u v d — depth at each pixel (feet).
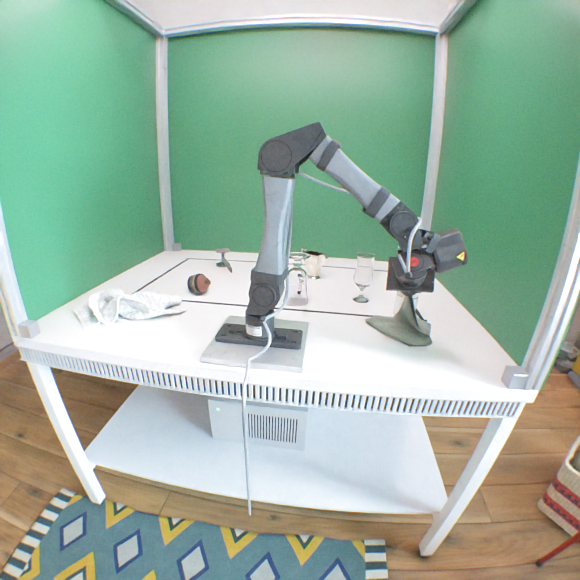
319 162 1.655
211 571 2.657
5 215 2.052
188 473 3.029
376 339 2.392
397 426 3.724
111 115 3.144
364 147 4.042
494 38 2.098
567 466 2.737
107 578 2.427
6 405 4.596
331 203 4.425
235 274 3.832
